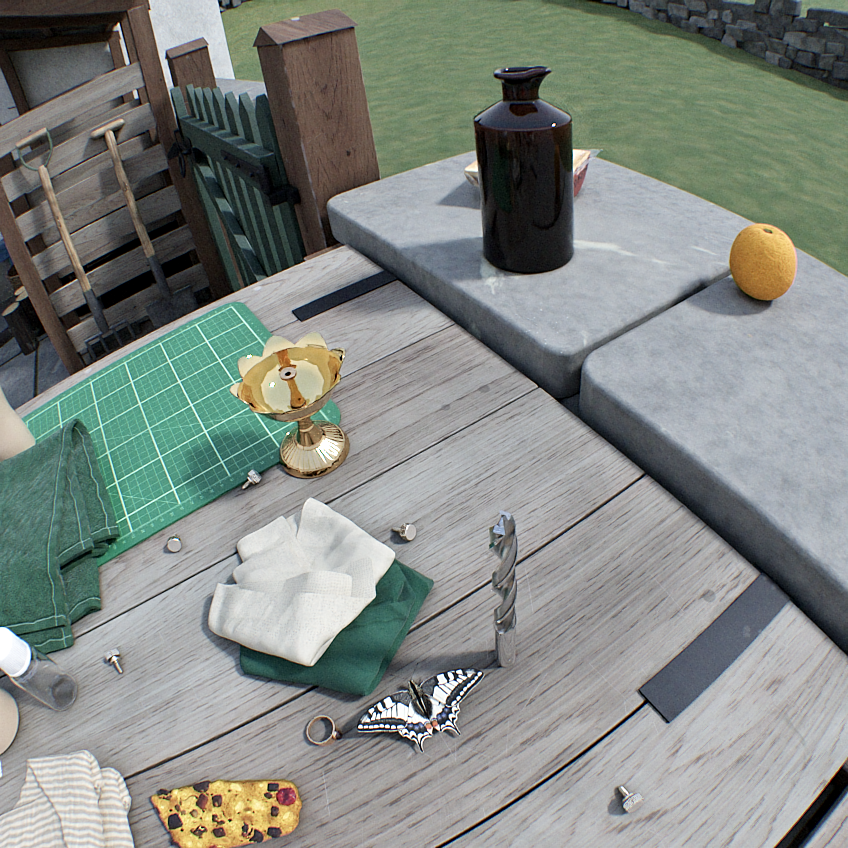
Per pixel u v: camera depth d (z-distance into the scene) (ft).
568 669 1.078
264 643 1.089
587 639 1.118
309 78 2.344
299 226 3.259
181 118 4.580
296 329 2.064
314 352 1.475
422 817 0.897
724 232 2.072
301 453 1.536
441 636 1.171
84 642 1.225
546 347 1.662
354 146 2.691
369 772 0.974
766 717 0.907
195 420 1.762
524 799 0.899
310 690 1.128
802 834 1.103
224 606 1.198
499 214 1.840
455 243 2.183
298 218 3.139
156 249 6.205
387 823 0.894
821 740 0.833
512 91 1.596
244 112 3.045
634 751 0.929
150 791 0.946
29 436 1.749
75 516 1.420
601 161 2.720
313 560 1.298
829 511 1.113
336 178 2.749
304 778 0.972
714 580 1.158
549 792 0.902
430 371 1.791
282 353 1.480
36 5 3.725
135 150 6.450
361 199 2.645
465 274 2.002
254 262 4.588
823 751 0.816
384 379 1.792
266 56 2.359
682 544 1.239
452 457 1.527
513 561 0.827
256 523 1.449
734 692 0.966
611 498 1.375
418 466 1.520
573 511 1.353
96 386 1.997
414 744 1.008
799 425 1.311
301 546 1.345
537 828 0.853
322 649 1.092
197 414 1.782
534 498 1.397
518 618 1.177
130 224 5.835
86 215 6.564
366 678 1.056
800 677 0.945
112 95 4.777
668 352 1.576
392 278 2.219
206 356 2.012
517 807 0.890
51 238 6.419
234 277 6.059
